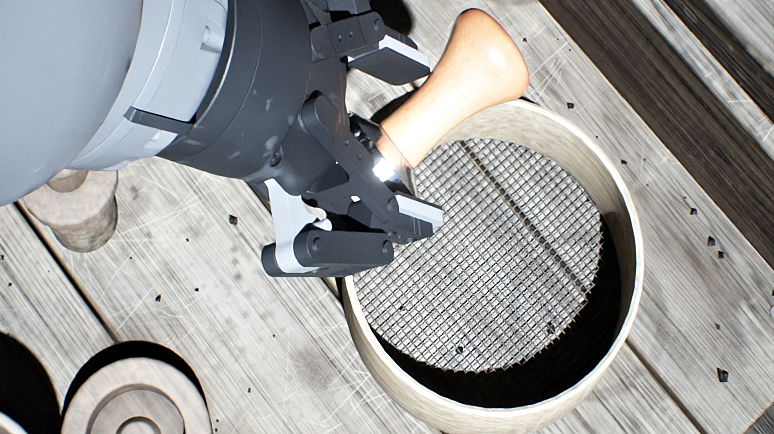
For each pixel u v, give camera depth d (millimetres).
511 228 866
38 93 388
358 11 638
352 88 891
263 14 530
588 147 831
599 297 855
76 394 797
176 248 854
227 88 518
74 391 825
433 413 800
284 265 573
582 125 889
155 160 871
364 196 607
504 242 863
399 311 843
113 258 851
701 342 849
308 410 827
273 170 564
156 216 860
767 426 1085
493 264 859
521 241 864
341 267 592
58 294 842
